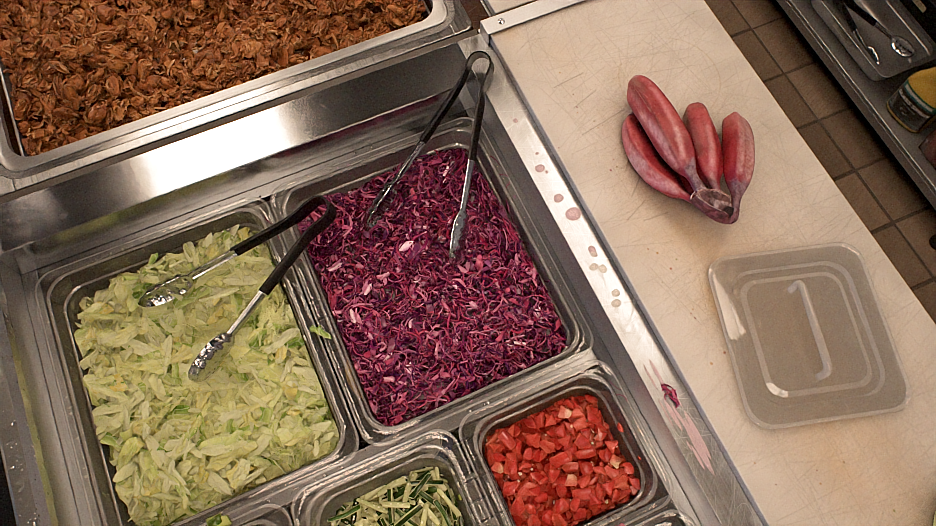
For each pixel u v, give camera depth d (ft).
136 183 2.703
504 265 2.892
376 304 2.800
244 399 2.714
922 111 5.637
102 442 2.592
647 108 2.568
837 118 6.404
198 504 2.550
